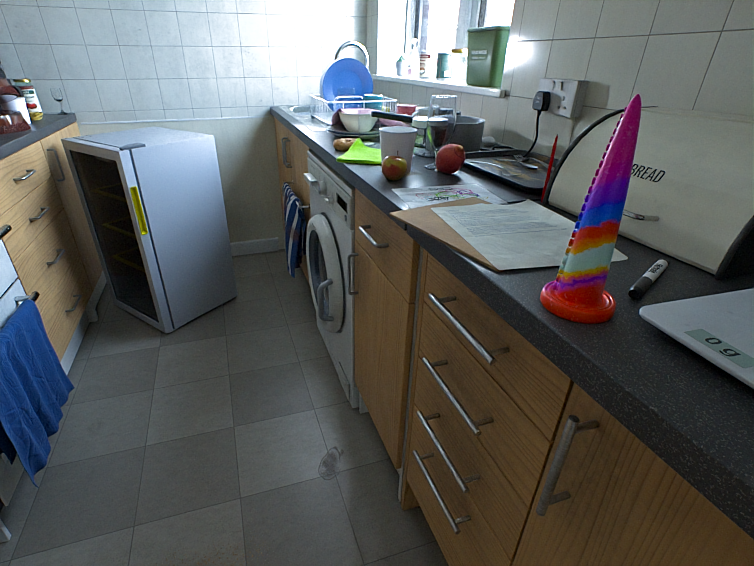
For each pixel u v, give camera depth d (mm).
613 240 457
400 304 976
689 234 609
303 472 1367
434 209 822
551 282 537
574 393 510
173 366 1828
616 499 471
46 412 1279
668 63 884
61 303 1692
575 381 451
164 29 2166
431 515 1030
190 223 1957
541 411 574
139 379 1753
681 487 395
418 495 1100
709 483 329
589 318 477
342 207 1285
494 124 1463
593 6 1031
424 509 1072
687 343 422
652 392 384
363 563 1120
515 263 611
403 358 1008
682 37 852
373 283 1145
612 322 485
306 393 1689
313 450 1445
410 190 949
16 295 1354
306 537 1181
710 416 358
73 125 2161
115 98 2238
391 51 2365
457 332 771
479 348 625
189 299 2073
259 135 2545
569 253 491
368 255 1159
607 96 1030
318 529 1201
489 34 1413
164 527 1202
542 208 817
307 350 1935
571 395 515
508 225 744
